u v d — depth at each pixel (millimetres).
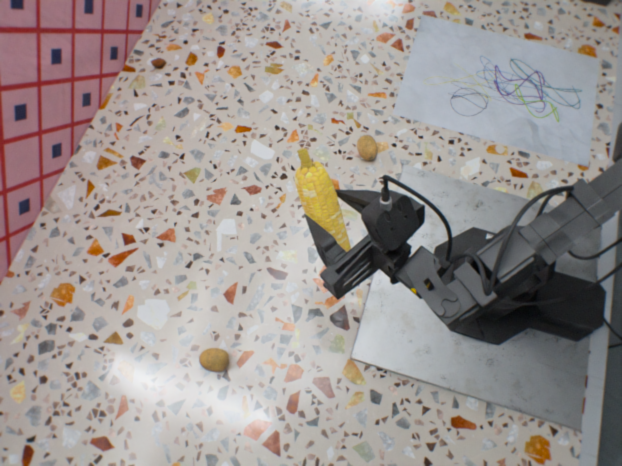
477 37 1081
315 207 597
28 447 765
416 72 1043
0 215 816
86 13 879
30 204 882
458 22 1097
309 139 979
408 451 768
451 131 989
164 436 773
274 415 787
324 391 801
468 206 908
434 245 879
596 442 777
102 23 932
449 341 816
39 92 822
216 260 883
